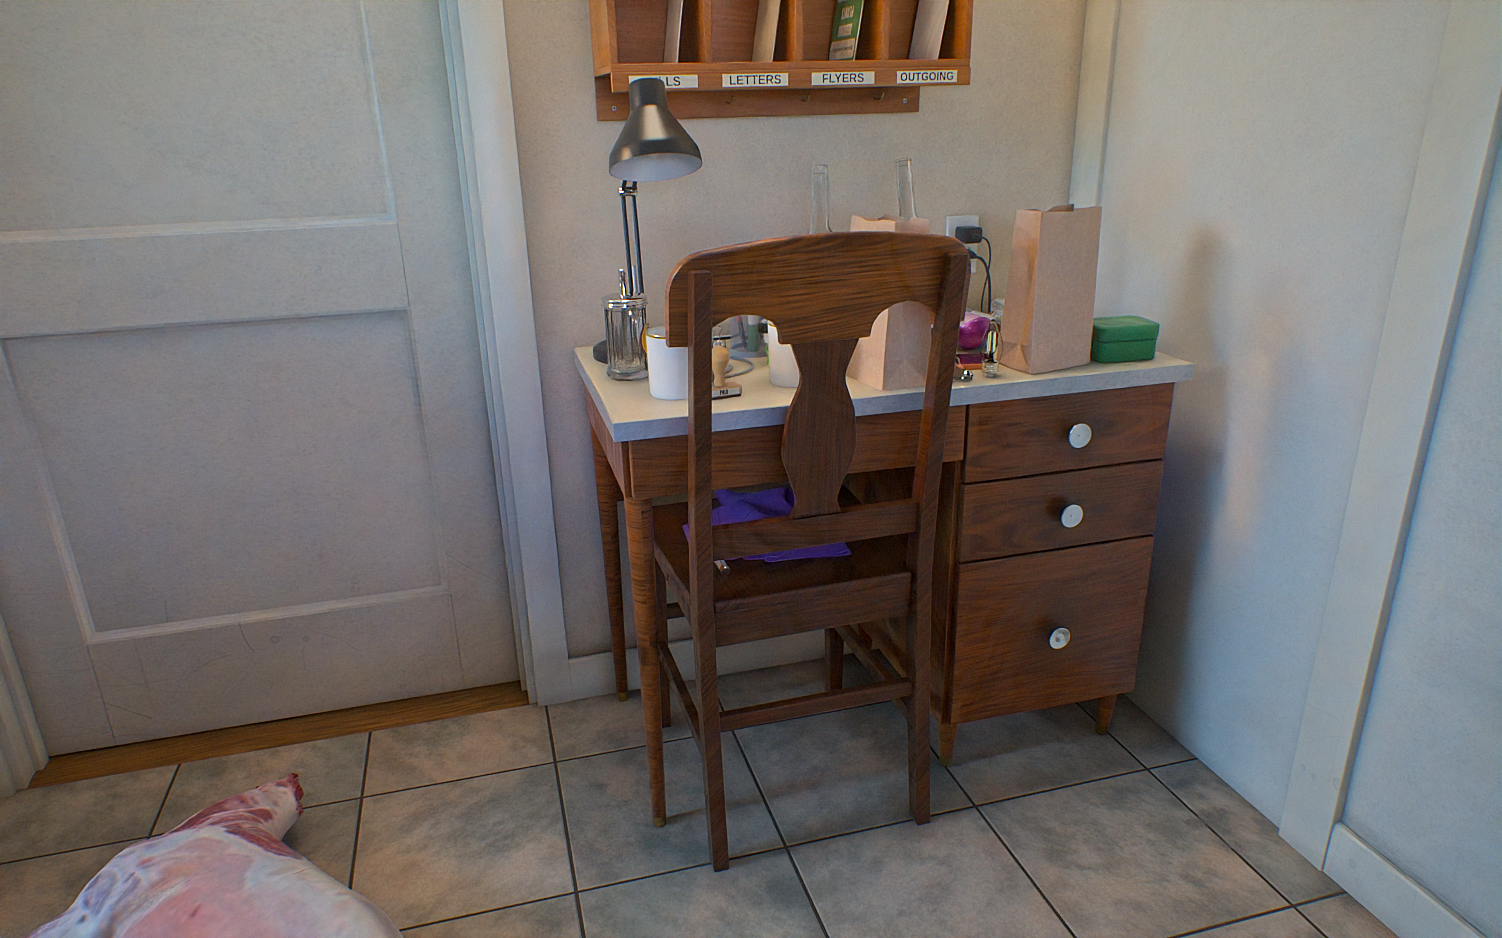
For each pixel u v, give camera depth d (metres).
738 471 1.465
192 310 1.712
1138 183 1.801
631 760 1.865
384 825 1.711
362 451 1.883
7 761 1.805
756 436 1.454
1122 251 1.868
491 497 1.968
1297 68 1.436
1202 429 1.715
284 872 1.350
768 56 1.607
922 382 1.512
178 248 1.675
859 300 1.324
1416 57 1.259
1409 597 1.365
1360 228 1.366
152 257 1.669
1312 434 1.487
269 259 1.718
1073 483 1.636
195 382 1.764
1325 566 1.493
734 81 1.548
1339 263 1.406
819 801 1.742
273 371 1.792
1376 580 1.394
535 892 1.555
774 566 1.590
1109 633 1.767
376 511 1.929
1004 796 1.743
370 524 1.934
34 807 1.779
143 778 1.850
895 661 1.933
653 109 1.399
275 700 1.990
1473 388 1.242
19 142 1.576
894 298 1.342
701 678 1.495
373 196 1.740
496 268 1.728
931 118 1.863
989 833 1.656
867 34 1.644
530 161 1.699
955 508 1.613
